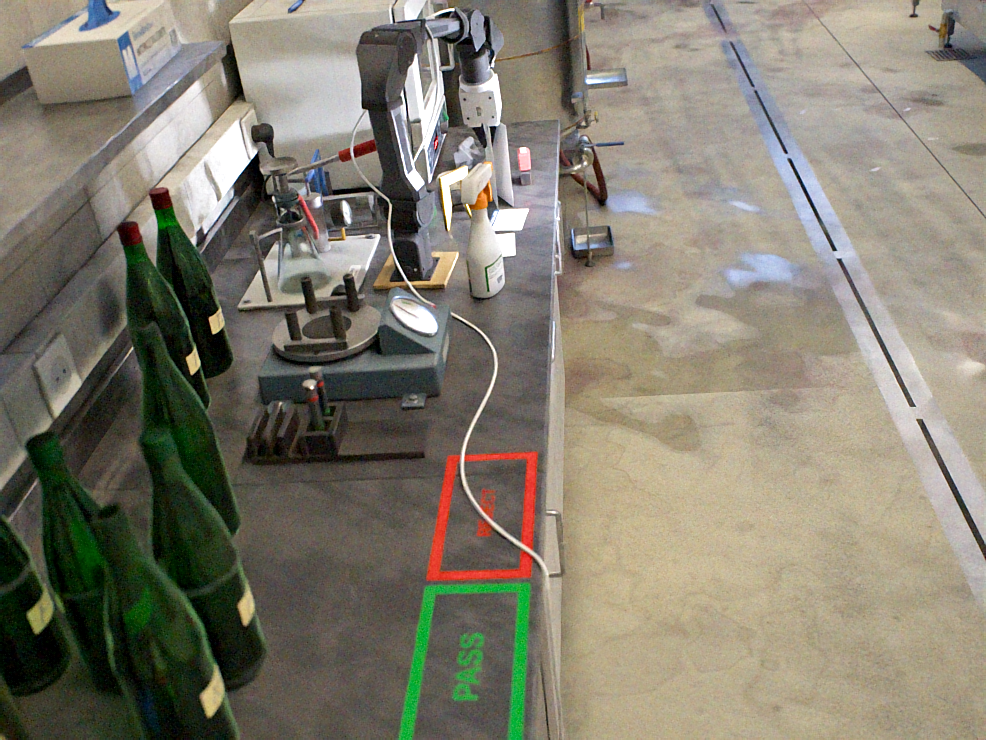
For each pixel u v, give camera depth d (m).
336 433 1.462
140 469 1.504
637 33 6.868
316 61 2.210
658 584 2.467
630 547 2.587
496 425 1.508
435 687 1.099
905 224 3.997
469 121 2.110
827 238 4.027
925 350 3.221
